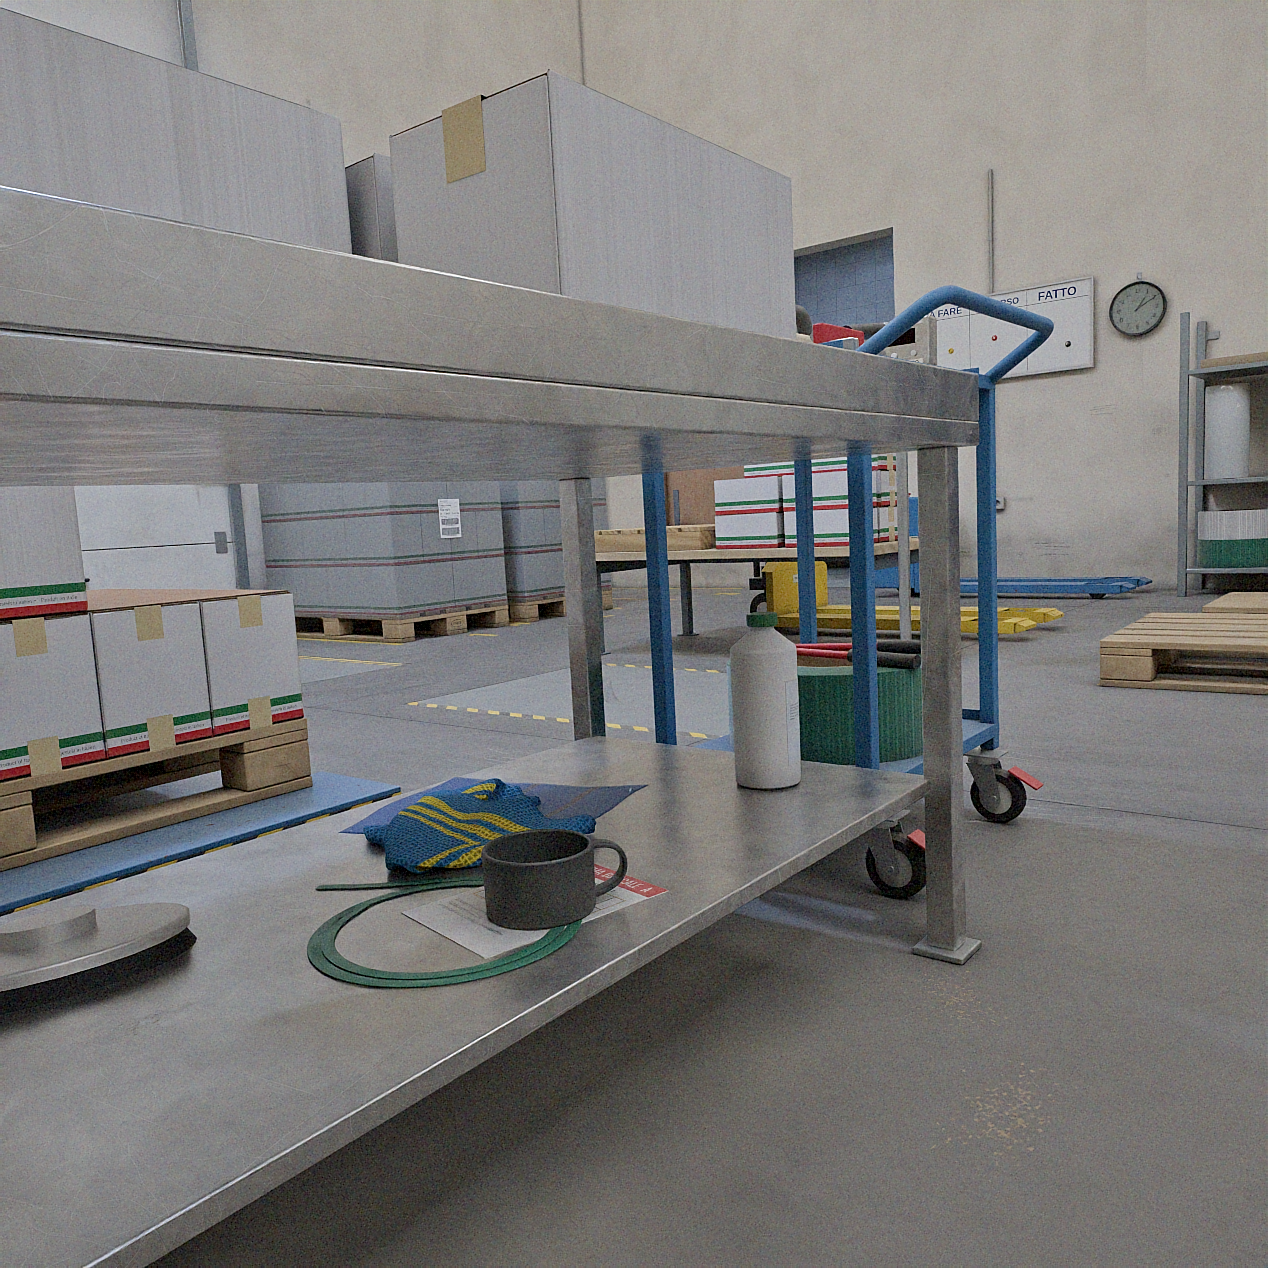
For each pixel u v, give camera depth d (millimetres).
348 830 1274
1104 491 6273
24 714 1711
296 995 830
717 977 1357
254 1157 618
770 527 3932
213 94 873
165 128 842
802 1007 1264
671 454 1141
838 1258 843
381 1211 932
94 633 1795
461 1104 1094
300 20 6327
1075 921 1475
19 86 756
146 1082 711
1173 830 1840
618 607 6857
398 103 6912
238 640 2003
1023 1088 1069
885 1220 885
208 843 1786
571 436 811
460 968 859
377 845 1209
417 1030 762
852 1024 1217
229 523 5977
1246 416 5501
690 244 982
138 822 1863
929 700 1351
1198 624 3435
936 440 1220
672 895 1001
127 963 885
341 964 880
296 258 553
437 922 963
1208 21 5658
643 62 7941
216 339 519
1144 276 5998
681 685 3647
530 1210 922
